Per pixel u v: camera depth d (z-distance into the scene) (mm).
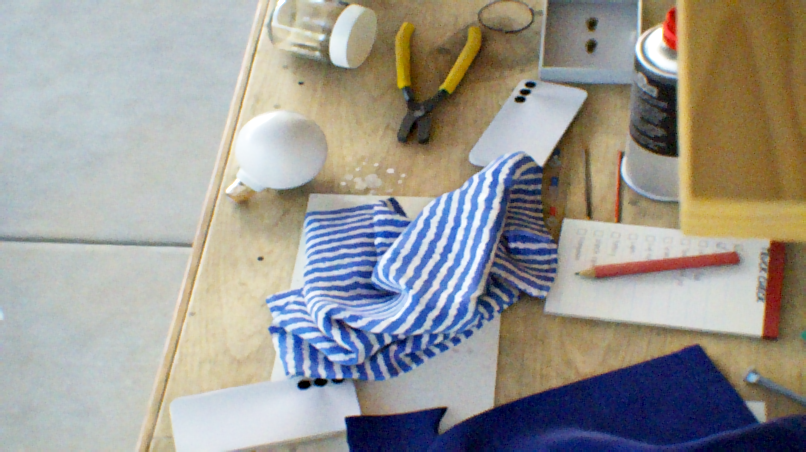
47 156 3068
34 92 3204
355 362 1523
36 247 2896
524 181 1694
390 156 1765
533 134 1757
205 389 1543
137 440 2578
